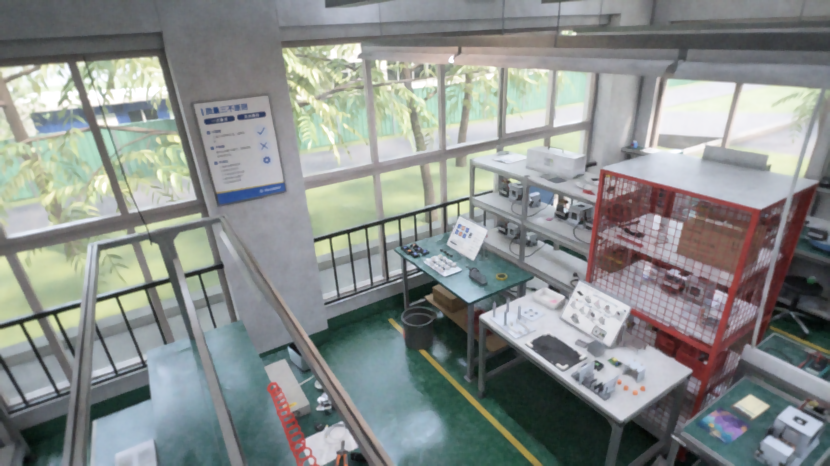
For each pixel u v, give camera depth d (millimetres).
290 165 3667
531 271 4103
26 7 2524
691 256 2822
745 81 1317
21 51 2684
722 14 4749
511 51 2154
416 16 3790
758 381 2703
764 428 2403
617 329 2975
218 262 3747
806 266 4720
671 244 3014
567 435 3341
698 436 2379
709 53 1435
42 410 3452
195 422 2127
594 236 3227
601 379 2740
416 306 4737
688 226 2783
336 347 4406
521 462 3153
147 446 2175
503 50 2197
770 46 1306
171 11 2889
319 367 1358
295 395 2635
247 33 3166
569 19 4893
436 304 4656
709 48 1444
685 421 3009
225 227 2430
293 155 3651
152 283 3488
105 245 2297
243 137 3393
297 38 3492
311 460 2310
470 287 3684
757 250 2485
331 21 3439
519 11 4328
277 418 2129
